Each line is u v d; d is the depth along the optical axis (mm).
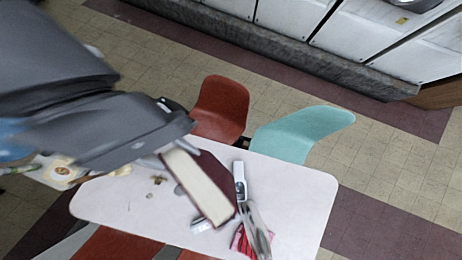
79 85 64
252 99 1316
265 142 806
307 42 1174
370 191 1210
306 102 1334
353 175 1228
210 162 213
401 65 1026
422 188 1233
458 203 1223
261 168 488
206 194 130
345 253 1115
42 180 709
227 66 1367
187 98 1291
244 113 624
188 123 114
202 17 1231
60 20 1381
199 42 1401
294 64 1343
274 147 807
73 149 77
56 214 1080
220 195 130
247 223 339
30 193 1098
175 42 1390
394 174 1245
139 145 95
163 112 108
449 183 1251
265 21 1115
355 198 1194
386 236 1150
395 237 1152
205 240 441
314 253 448
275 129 786
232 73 1356
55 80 51
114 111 75
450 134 1336
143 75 1314
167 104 1099
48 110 57
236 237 429
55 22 58
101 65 68
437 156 1292
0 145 743
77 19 1391
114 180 462
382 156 1270
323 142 1270
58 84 56
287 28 1098
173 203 457
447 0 657
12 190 1097
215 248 439
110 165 94
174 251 787
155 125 94
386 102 1349
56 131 67
